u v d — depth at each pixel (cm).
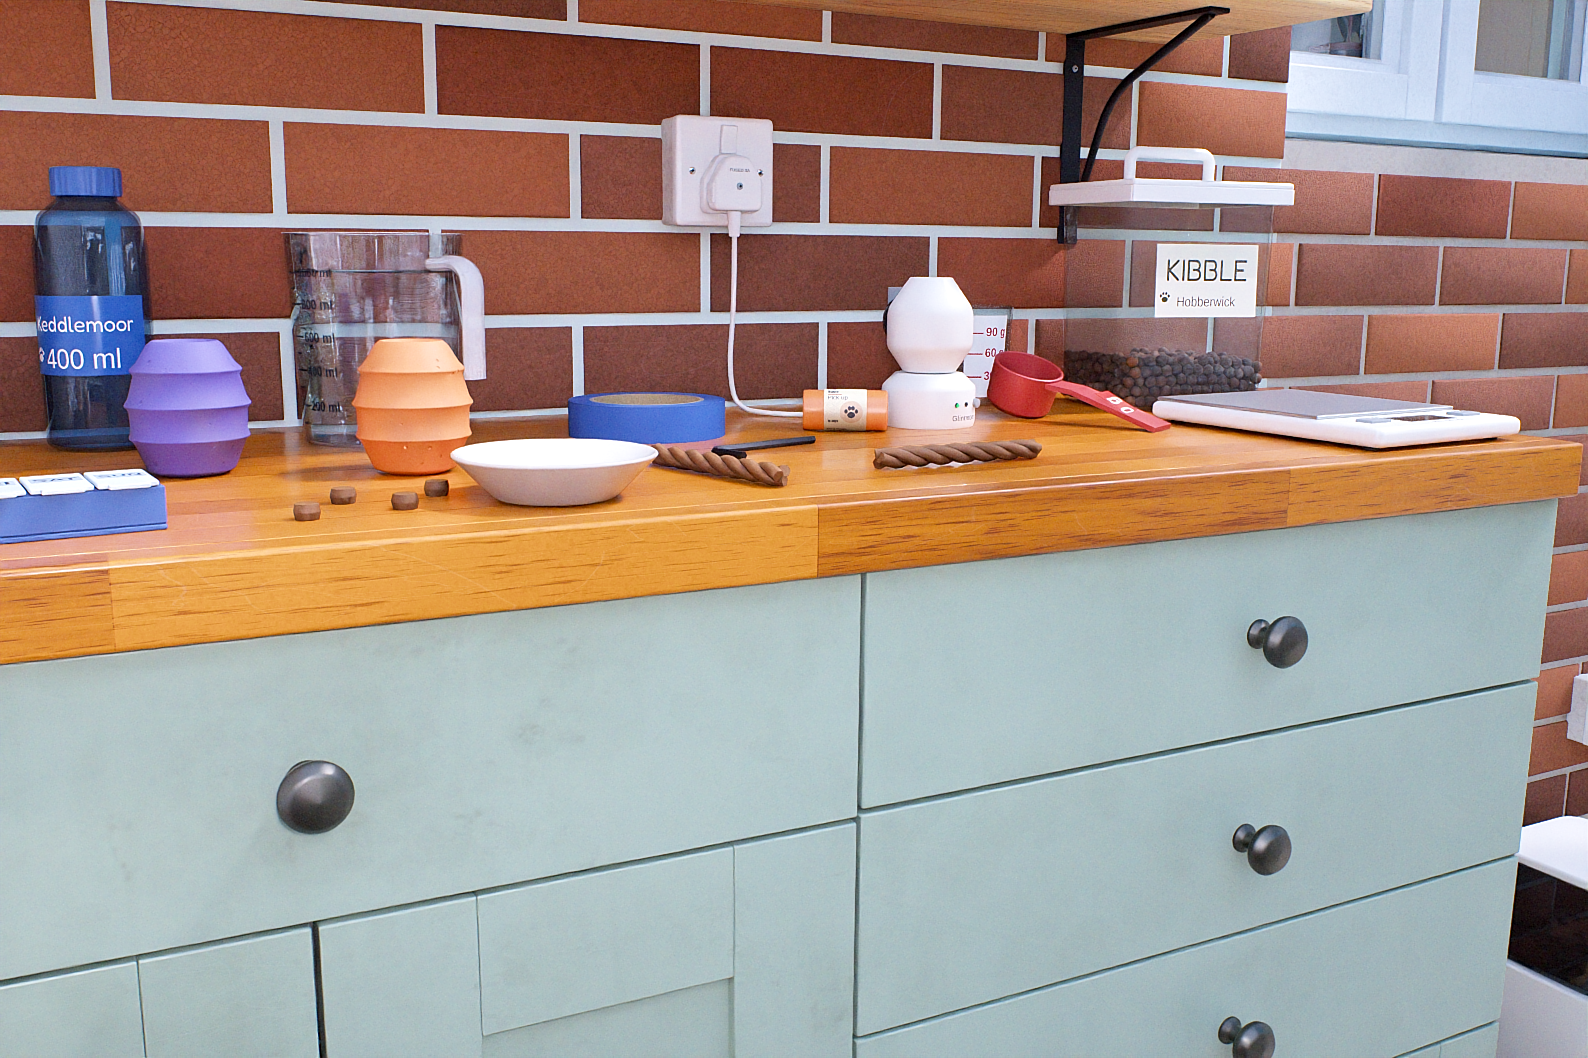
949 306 108.6
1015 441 93.4
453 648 70.2
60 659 62.2
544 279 115.0
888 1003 86.3
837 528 77.4
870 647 81.4
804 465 90.5
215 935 67.2
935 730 84.5
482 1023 74.3
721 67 118.8
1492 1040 115.6
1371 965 106.7
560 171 114.1
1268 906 100.4
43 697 62.1
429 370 83.1
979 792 86.9
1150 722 92.3
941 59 128.8
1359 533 98.3
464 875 72.5
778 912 81.6
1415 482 97.8
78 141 98.3
